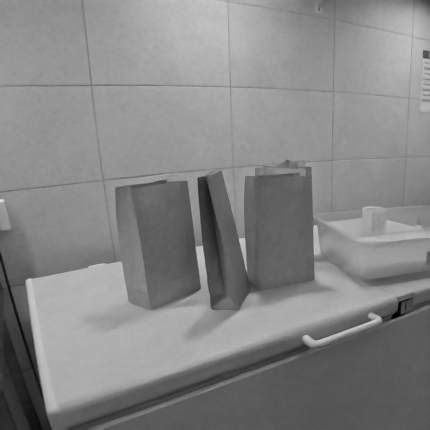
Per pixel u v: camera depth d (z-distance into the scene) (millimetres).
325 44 1585
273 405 882
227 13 1311
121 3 1106
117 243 1326
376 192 2010
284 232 1030
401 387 1171
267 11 1394
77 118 1136
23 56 999
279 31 1448
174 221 935
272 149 1592
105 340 787
